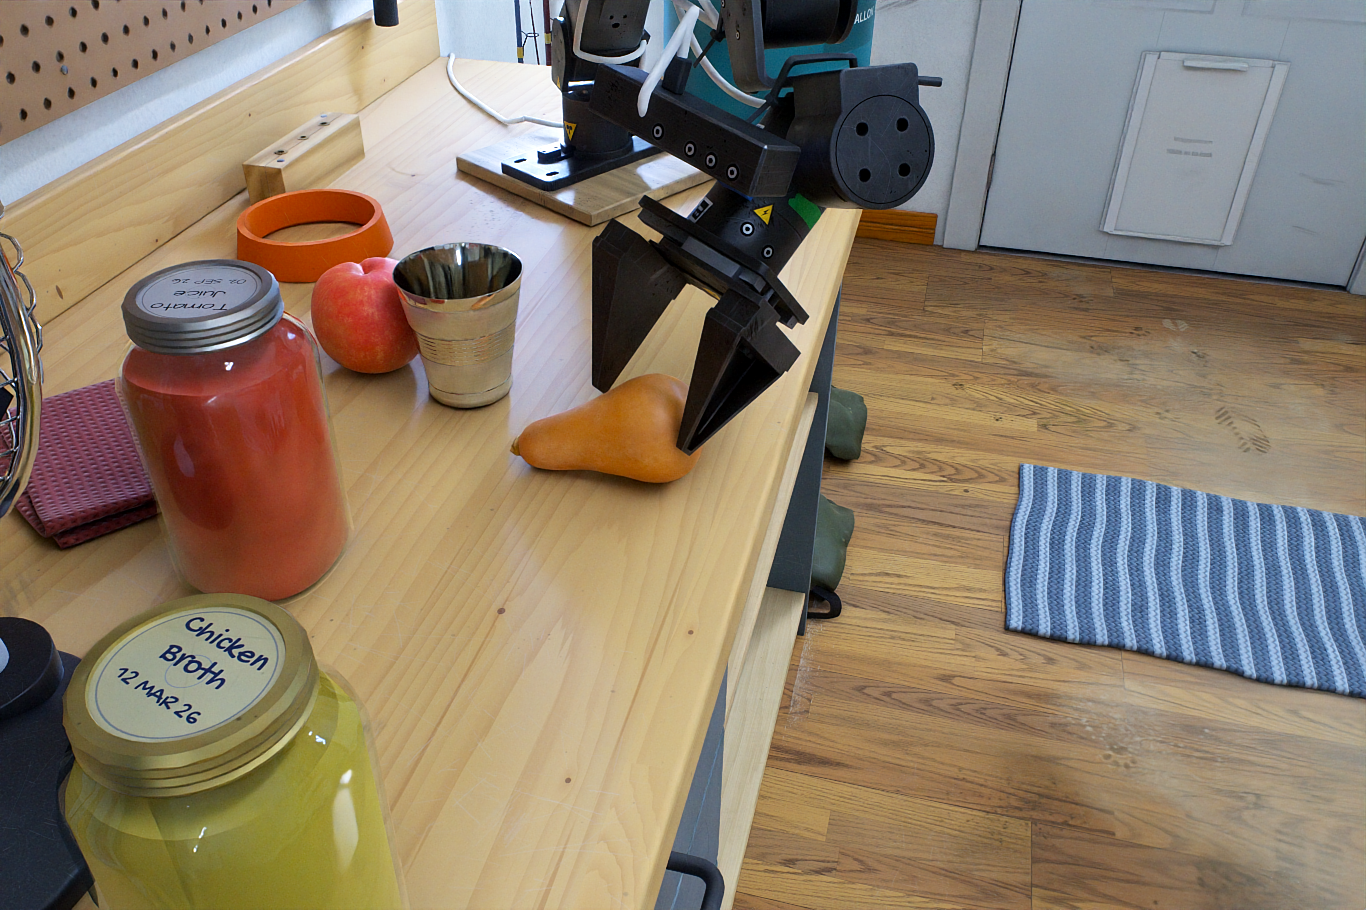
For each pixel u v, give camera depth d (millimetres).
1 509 406
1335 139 2680
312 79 1173
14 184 848
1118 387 2477
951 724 1692
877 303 2787
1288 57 2607
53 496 672
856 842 1522
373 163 1149
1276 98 2643
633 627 607
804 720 1695
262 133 1102
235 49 1080
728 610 620
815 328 879
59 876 463
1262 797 1589
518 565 647
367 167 1140
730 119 569
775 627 1722
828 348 1530
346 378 811
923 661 1797
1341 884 1477
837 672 1776
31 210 837
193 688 341
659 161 1121
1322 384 2496
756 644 1692
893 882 1473
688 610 618
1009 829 1541
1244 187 2772
